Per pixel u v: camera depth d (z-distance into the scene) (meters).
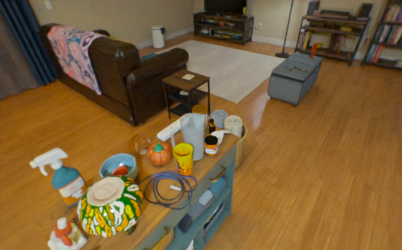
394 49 3.477
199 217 1.207
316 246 1.370
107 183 0.684
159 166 0.968
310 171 1.855
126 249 0.689
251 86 3.131
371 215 1.522
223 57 4.134
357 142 2.125
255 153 2.051
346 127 2.318
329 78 3.274
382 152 2.006
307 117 2.488
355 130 2.273
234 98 2.871
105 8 3.862
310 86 2.917
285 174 1.838
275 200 1.643
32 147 2.228
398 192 1.662
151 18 4.686
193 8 5.551
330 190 1.697
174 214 0.857
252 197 1.670
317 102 2.740
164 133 1.105
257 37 4.825
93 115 2.673
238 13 4.585
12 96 3.150
